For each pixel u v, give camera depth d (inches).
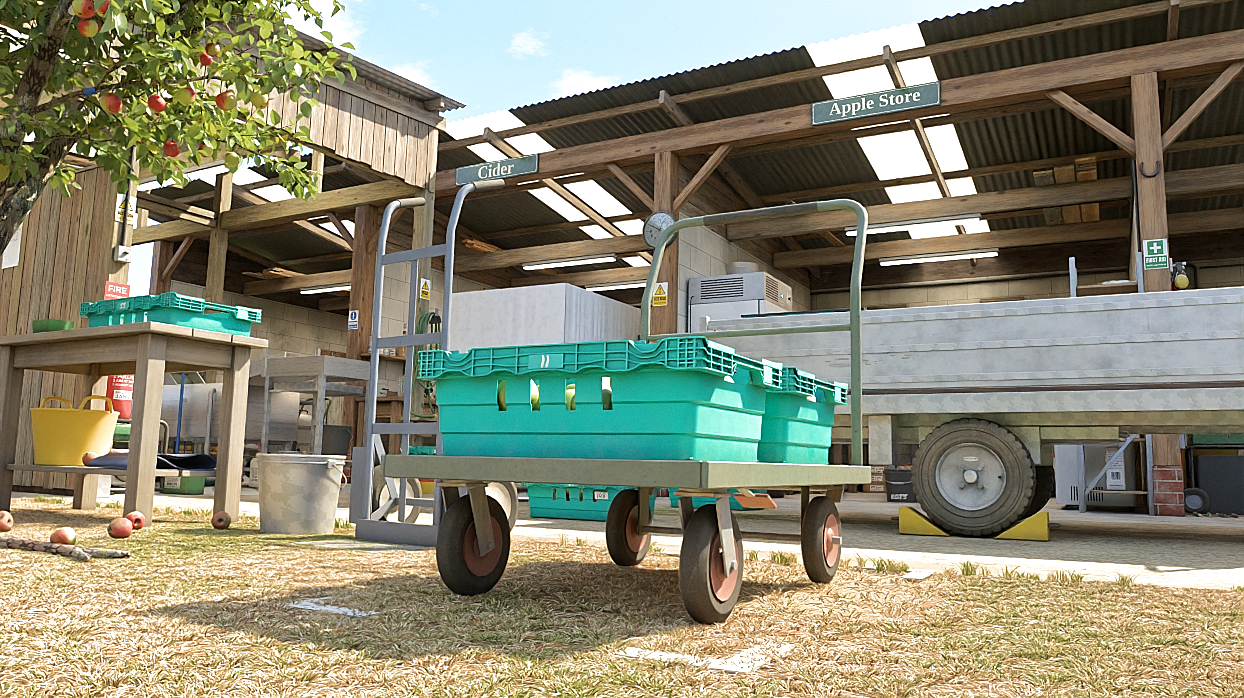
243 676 40.46
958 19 246.91
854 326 86.84
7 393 140.31
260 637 49.28
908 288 415.52
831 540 79.55
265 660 43.30
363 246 370.59
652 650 48.24
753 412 65.36
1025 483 136.18
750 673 43.82
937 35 254.27
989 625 58.56
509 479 58.27
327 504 118.60
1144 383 129.05
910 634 55.36
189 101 122.40
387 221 116.67
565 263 381.80
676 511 201.29
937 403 142.86
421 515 165.59
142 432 120.60
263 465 116.94
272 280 473.46
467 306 316.25
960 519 140.16
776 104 299.84
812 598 69.87
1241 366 123.02
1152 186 230.23
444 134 342.12
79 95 122.43
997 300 394.20
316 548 97.89
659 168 304.68
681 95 297.12
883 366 147.96
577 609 64.41
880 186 344.96
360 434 359.92
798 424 74.13
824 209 95.02
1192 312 126.95
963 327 142.44
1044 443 167.03
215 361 132.17
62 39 121.34
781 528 153.99
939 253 357.12
